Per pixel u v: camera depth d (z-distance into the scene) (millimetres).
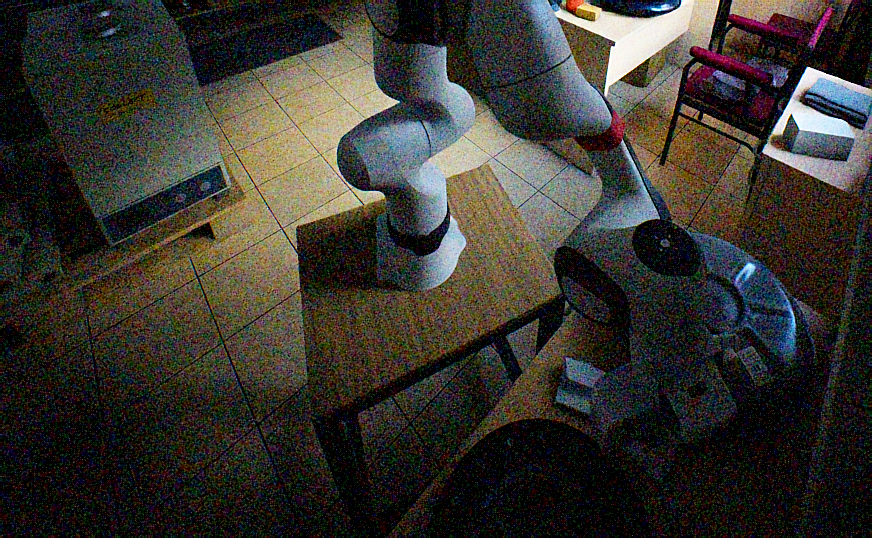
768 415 560
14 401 1086
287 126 2220
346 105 2417
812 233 1045
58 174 1655
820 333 720
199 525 919
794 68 1585
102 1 1570
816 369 626
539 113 453
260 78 2595
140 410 1101
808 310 757
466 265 861
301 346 1287
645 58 2468
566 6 1954
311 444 1072
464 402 1186
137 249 1385
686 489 532
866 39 2997
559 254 503
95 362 1191
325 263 841
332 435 644
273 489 986
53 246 1310
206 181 1519
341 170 645
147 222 1398
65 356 1196
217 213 1548
